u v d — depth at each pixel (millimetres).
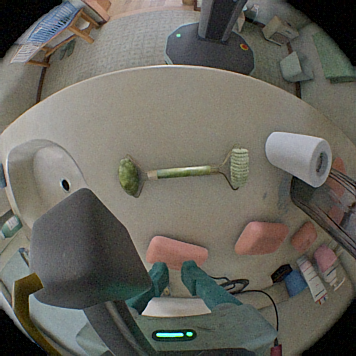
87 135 144
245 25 407
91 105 129
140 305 70
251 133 131
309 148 65
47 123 136
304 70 376
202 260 177
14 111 436
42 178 336
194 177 156
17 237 307
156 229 190
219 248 199
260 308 216
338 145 107
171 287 267
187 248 177
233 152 130
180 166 152
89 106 129
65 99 123
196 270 126
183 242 188
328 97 291
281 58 500
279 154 107
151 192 168
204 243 196
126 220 189
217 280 244
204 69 108
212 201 166
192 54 452
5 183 203
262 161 142
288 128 121
